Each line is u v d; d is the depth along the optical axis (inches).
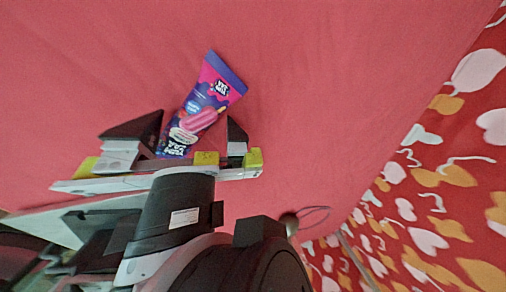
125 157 3.66
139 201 7.85
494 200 8.00
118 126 3.99
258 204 12.41
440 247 10.72
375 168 13.84
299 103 7.43
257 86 6.37
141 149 4.03
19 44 4.03
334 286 18.03
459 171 9.16
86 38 4.27
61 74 4.60
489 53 7.45
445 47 7.61
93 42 4.36
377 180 15.13
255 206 12.49
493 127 7.67
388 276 15.61
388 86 8.22
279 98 6.98
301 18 5.29
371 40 6.41
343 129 9.43
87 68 4.67
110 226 7.99
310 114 8.03
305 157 10.18
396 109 9.55
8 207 6.85
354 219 19.59
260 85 6.38
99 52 4.52
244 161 5.09
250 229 2.07
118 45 4.53
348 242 21.69
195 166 3.77
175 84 5.55
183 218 2.98
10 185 6.27
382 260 16.07
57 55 4.33
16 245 26.59
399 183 12.95
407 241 13.04
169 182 3.35
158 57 4.94
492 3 6.79
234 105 6.63
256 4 4.76
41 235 7.55
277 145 8.81
